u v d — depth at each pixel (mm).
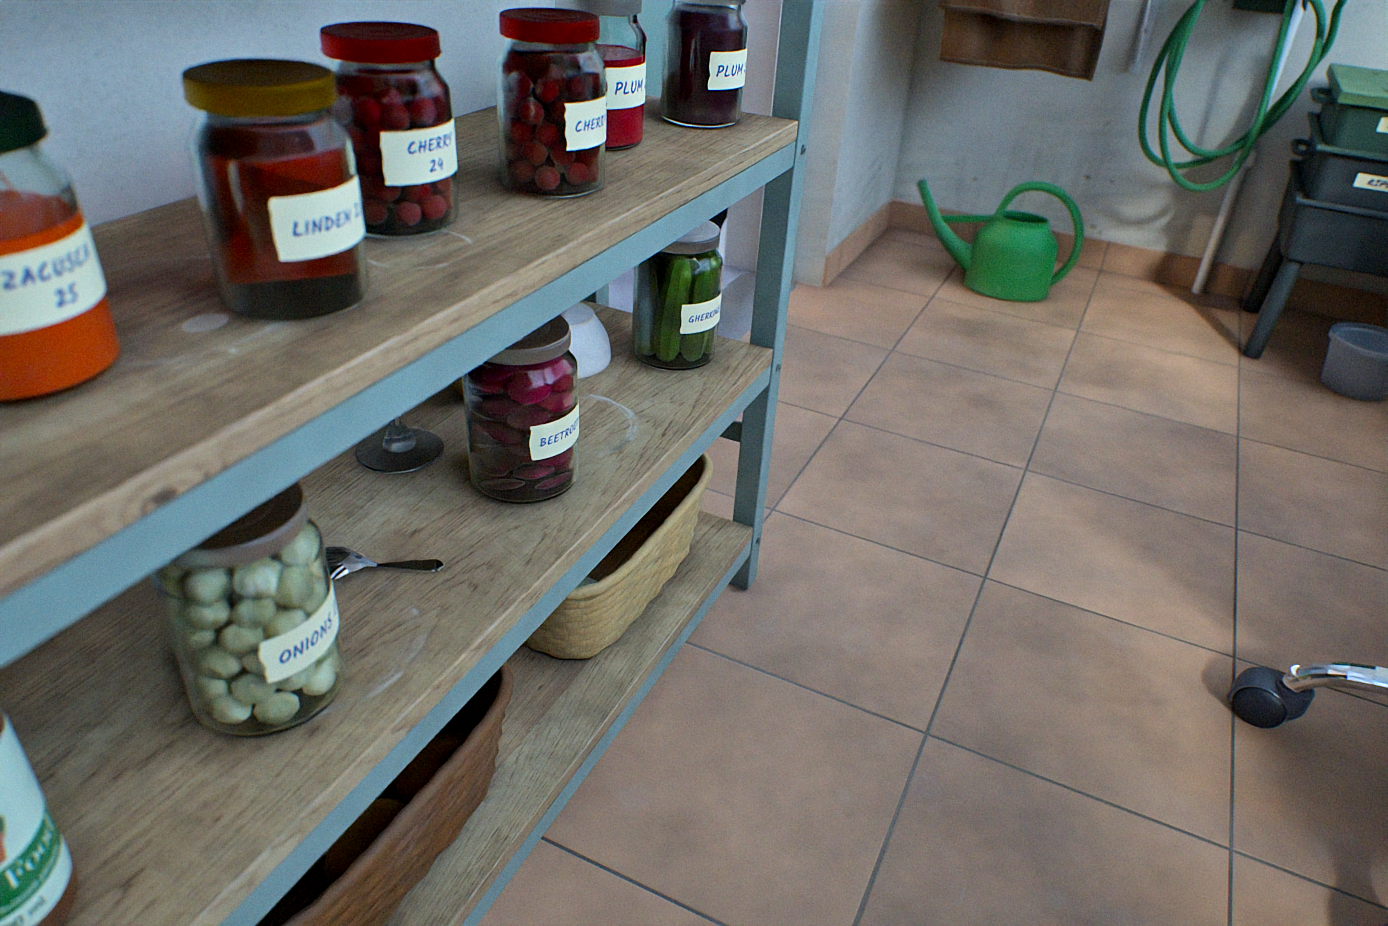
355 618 650
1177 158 2098
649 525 1146
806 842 916
